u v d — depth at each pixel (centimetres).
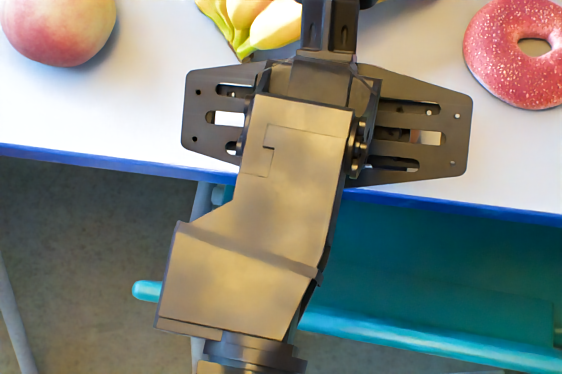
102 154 103.1
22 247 178.4
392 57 104.7
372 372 172.2
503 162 102.0
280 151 61.5
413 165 74.7
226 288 60.8
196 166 102.6
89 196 180.2
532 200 101.0
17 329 156.8
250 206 61.3
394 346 89.4
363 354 172.9
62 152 103.3
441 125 72.8
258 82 73.9
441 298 126.2
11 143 103.6
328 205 61.0
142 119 103.8
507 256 128.7
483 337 110.4
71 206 179.8
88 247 178.1
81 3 98.8
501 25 102.4
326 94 66.7
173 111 103.9
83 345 174.3
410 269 128.6
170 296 61.0
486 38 102.0
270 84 67.8
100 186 180.5
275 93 67.8
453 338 89.4
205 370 61.0
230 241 61.0
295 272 60.6
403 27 105.4
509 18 102.6
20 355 161.8
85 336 174.6
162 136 103.4
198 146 74.6
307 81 66.7
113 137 103.4
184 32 105.8
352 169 62.9
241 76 74.0
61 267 177.4
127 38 105.8
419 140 102.7
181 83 104.6
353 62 72.6
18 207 180.0
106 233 178.6
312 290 64.2
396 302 125.1
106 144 103.3
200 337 61.0
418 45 104.9
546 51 104.5
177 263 61.2
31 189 180.7
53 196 180.3
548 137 102.4
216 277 61.0
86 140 103.4
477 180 101.6
